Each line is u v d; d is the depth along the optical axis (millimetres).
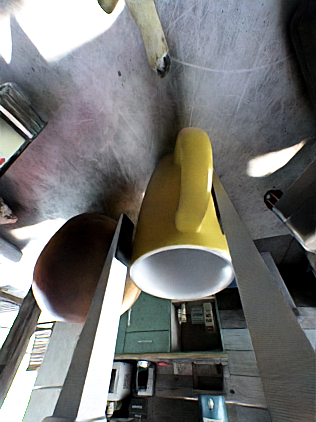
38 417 1748
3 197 228
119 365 1895
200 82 134
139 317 1941
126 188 211
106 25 115
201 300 1867
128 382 2009
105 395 79
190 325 2216
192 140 81
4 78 138
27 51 126
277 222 249
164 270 171
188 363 1900
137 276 136
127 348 1816
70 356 1941
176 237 97
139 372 1844
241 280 58
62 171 196
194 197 80
